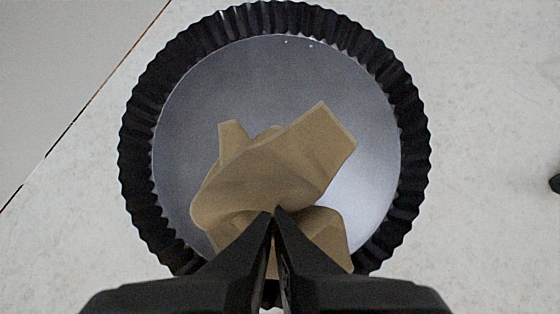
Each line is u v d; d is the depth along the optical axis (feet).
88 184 0.759
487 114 0.745
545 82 0.752
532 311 0.668
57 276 0.725
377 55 0.703
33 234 0.744
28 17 0.554
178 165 0.752
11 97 0.613
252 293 0.247
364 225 0.709
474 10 0.791
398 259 0.698
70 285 0.720
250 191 0.437
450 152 0.733
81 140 0.779
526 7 0.786
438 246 0.699
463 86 0.759
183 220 0.729
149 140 0.759
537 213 0.701
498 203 0.709
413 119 0.676
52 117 0.725
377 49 0.696
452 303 0.677
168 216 0.733
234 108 0.771
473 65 0.767
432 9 0.797
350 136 0.731
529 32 0.775
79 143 0.778
